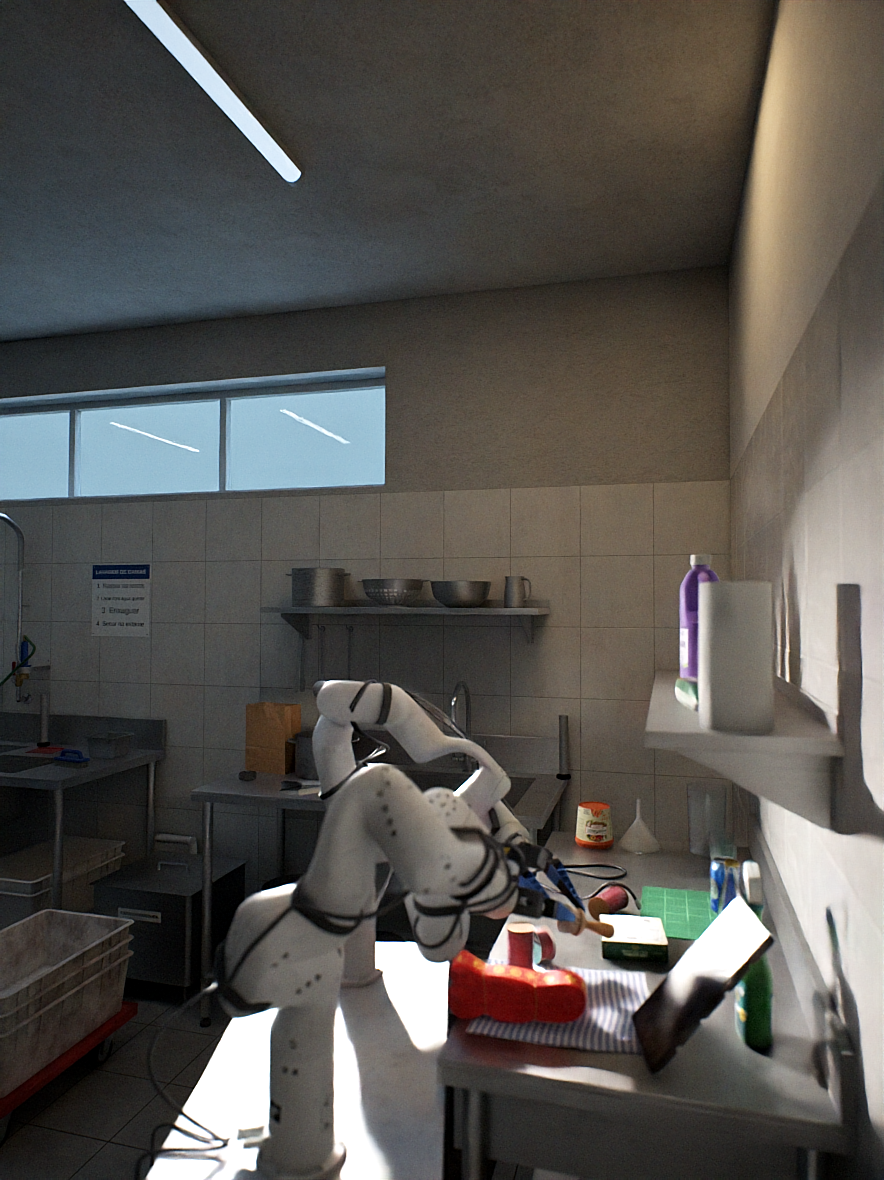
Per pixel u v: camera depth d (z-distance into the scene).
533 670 3.374
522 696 3.385
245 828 3.724
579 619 3.328
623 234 2.952
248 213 2.801
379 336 3.612
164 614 3.877
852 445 1.077
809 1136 1.094
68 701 4.016
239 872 3.482
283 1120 1.077
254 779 3.191
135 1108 2.523
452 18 1.866
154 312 3.756
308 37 1.930
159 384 3.924
